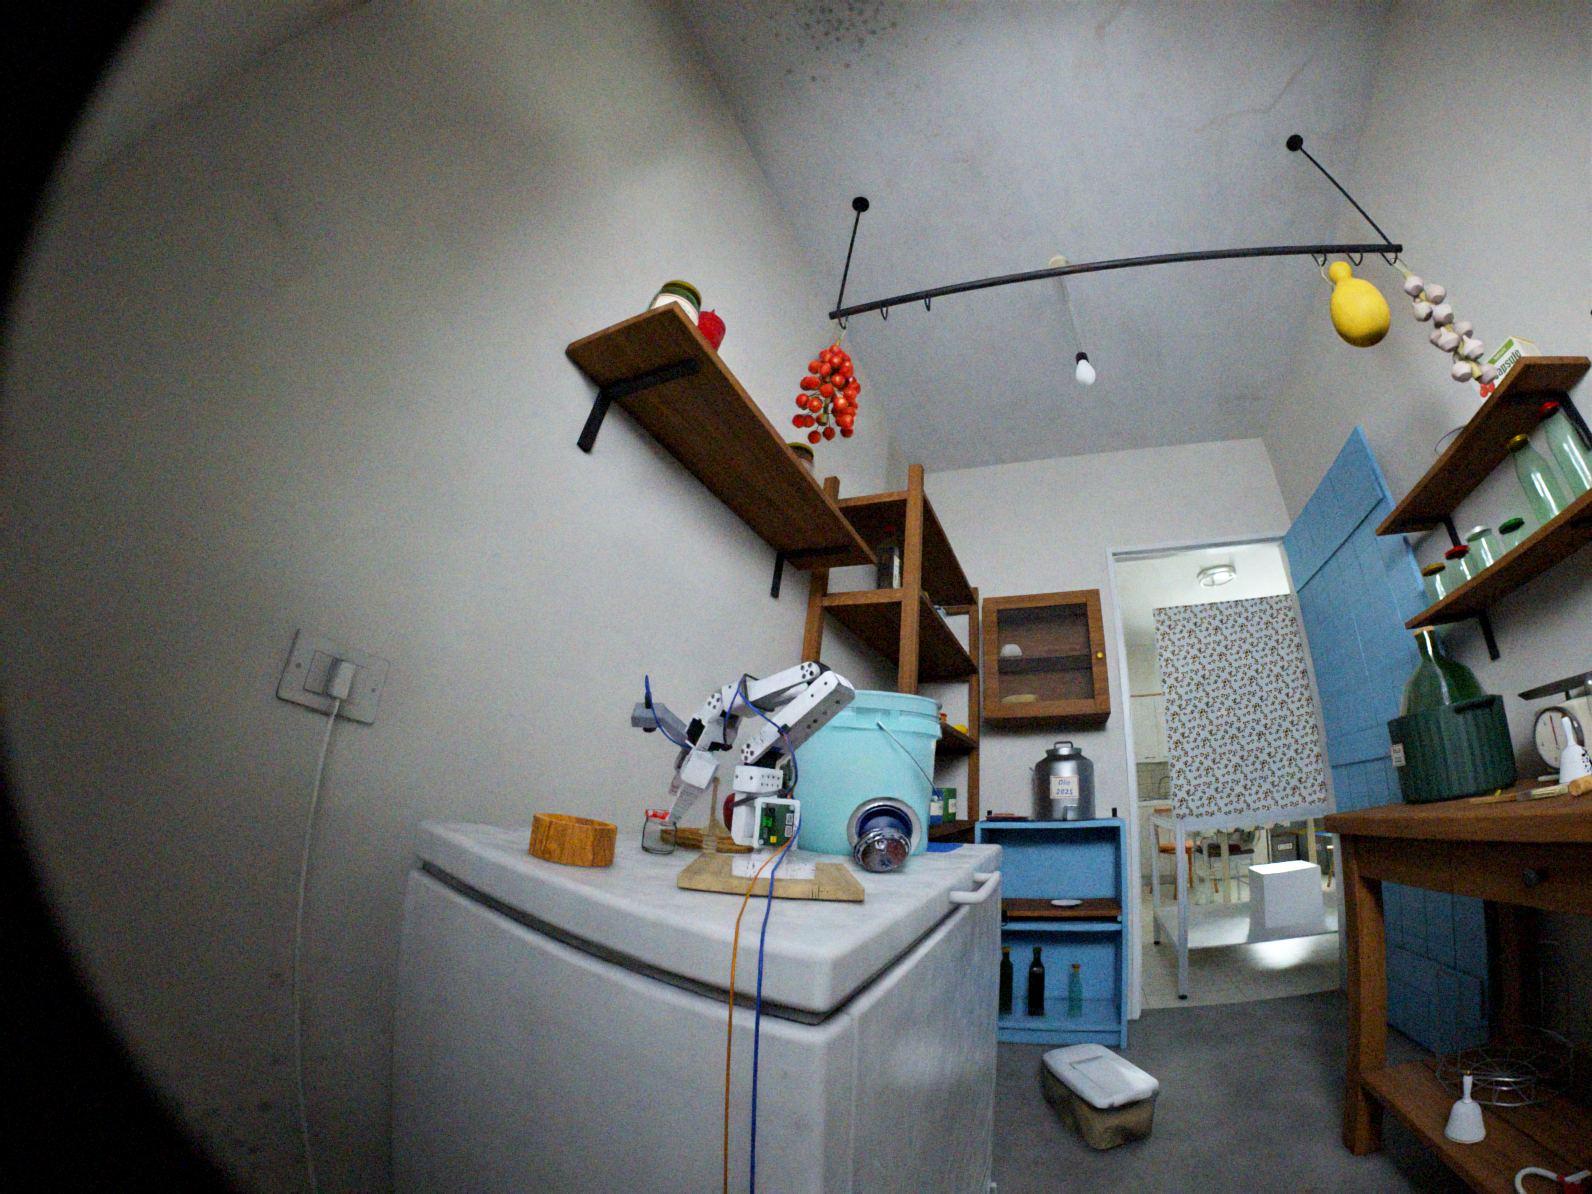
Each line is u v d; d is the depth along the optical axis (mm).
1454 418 1051
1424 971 942
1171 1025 1460
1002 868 1985
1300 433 2054
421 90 446
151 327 213
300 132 312
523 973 317
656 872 461
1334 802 1740
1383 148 1032
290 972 263
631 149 894
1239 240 1549
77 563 163
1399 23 752
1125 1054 1295
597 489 838
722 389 862
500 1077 273
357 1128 244
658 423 943
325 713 382
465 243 567
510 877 362
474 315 596
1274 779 1963
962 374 2300
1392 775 1317
